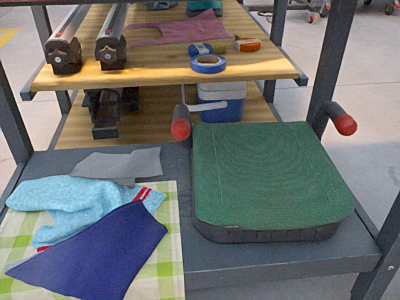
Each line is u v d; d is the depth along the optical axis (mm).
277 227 622
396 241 633
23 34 2522
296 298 816
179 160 921
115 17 1155
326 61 857
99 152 953
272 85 1389
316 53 2163
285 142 829
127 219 711
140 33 1369
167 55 1165
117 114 1111
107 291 597
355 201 806
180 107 779
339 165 1231
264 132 869
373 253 672
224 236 672
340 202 643
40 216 755
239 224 617
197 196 658
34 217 753
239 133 866
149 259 661
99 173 845
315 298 815
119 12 1218
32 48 2270
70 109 1365
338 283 847
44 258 635
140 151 903
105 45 1005
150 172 876
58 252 644
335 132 1410
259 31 1382
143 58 1144
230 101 1214
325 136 1386
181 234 713
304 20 2785
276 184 690
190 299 815
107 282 607
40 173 879
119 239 674
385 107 1582
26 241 699
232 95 1197
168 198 800
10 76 1896
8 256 669
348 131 720
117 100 1160
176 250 678
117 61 1043
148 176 861
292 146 811
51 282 605
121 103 1209
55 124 1475
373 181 1159
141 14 1610
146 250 659
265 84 1402
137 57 1151
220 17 1558
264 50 1200
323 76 881
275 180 703
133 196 800
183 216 755
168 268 641
